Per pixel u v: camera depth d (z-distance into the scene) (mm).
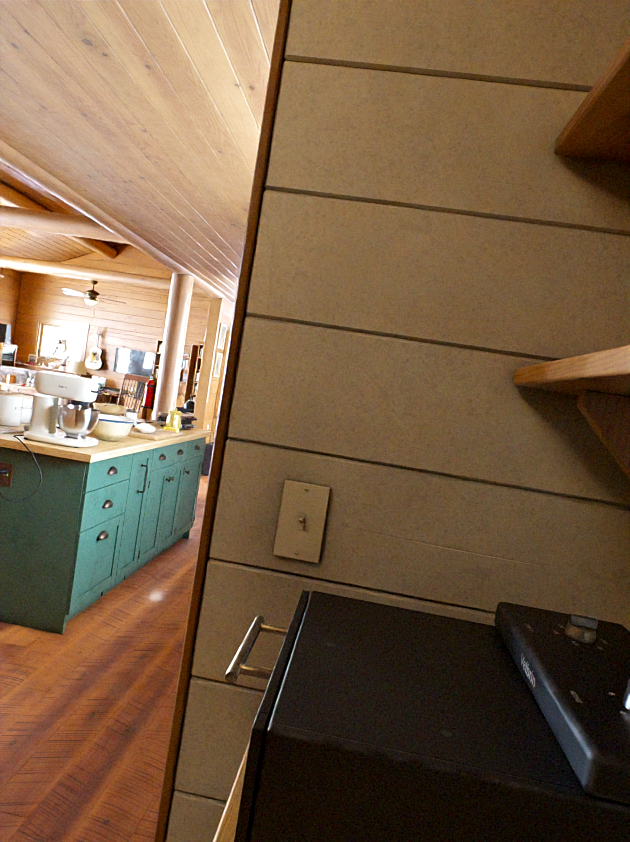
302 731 437
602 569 790
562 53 767
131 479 3244
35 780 1813
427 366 803
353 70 797
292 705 471
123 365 12778
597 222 772
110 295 12832
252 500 838
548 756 457
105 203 3871
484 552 806
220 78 1995
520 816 416
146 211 3907
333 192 807
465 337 796
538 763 445
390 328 807
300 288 817
